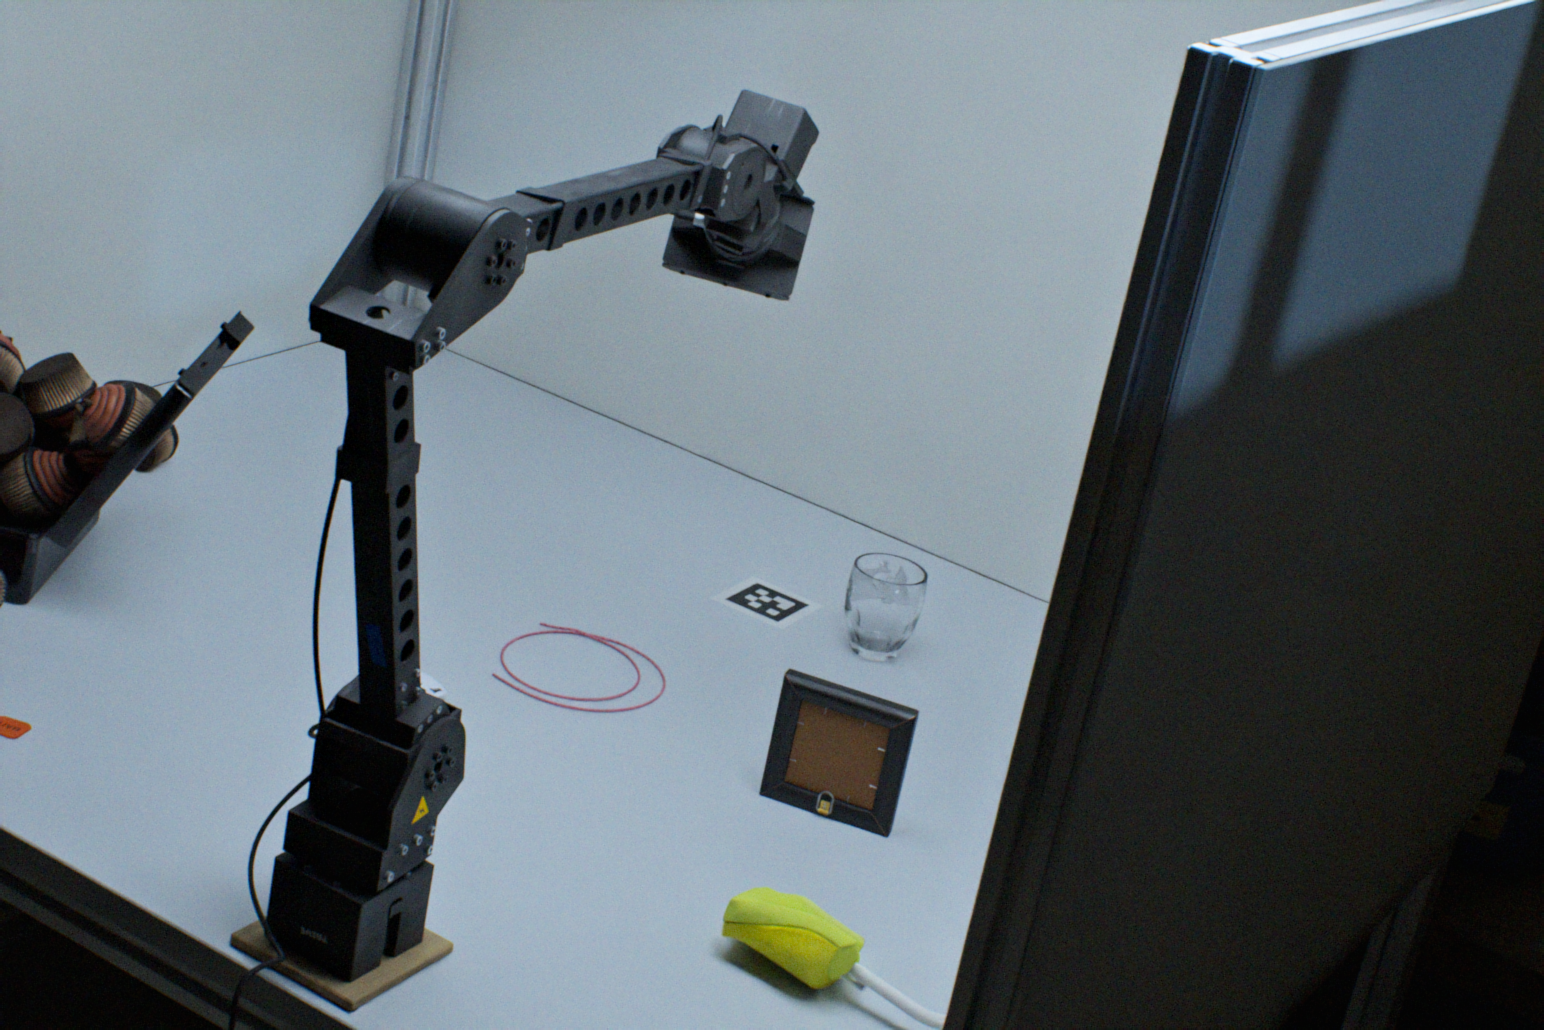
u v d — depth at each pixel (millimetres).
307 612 2530
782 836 2313
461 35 3119
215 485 2752
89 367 2862
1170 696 1666
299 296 3120
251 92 2925
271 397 2995
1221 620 1700
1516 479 2266
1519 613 2474
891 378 2921
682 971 2090
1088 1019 1765
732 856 2266
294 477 2808
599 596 2684
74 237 2774
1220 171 1444
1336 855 2199
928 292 2872
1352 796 2172
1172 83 2673
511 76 3095
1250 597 1735
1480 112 1786
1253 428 1616
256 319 3069
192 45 2820
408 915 2011
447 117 3157
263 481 2784
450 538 2743
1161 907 1817
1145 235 1476
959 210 2830
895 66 2831
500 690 2460
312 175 3062
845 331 2938
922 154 2838
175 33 2793
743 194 2158
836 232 2915
